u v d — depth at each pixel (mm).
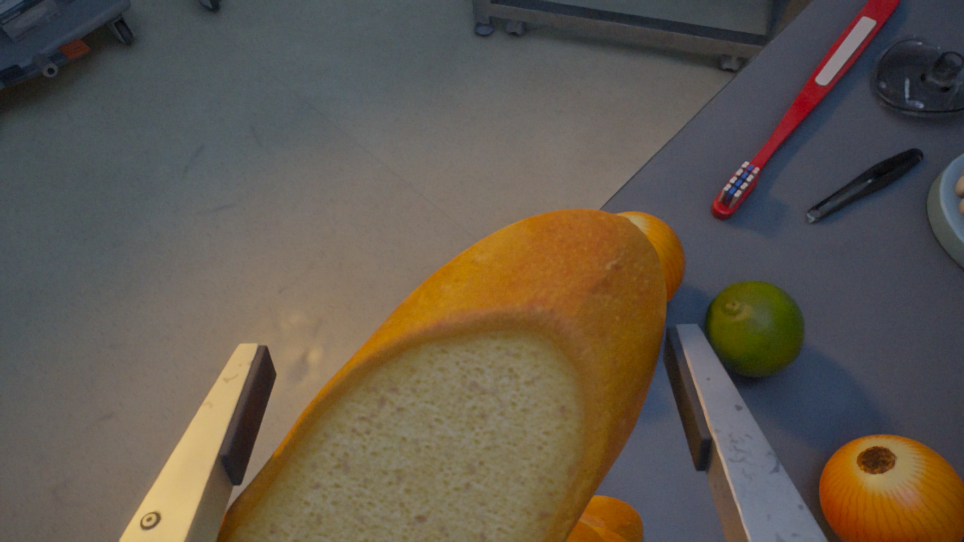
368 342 151
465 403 144
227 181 1627
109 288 1506
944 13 723
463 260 158
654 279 156
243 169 1641
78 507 1290
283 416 1354
